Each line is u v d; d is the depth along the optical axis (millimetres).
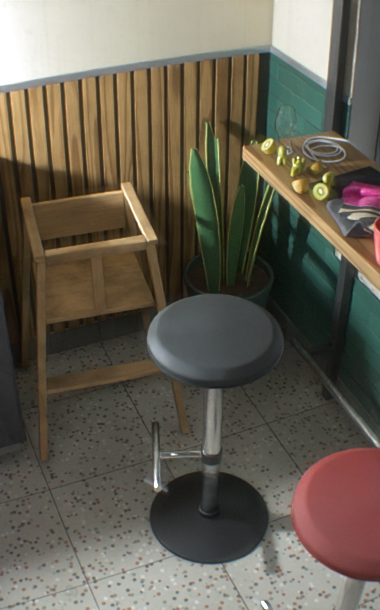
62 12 2405
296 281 3045
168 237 3081
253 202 2867
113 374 2635
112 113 2677
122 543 2442
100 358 3142
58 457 2726
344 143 2371
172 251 3112
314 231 2821
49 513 2530
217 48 2698
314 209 2055
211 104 2811
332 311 2838
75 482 2641
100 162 2778
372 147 2543
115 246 2386
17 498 2577
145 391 2996
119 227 2755
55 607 2243
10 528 2474
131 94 2676
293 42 2626
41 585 2305
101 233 2934
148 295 2590
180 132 2839
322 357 2991
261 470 2689
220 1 2598
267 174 2235
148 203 2943
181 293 3265
